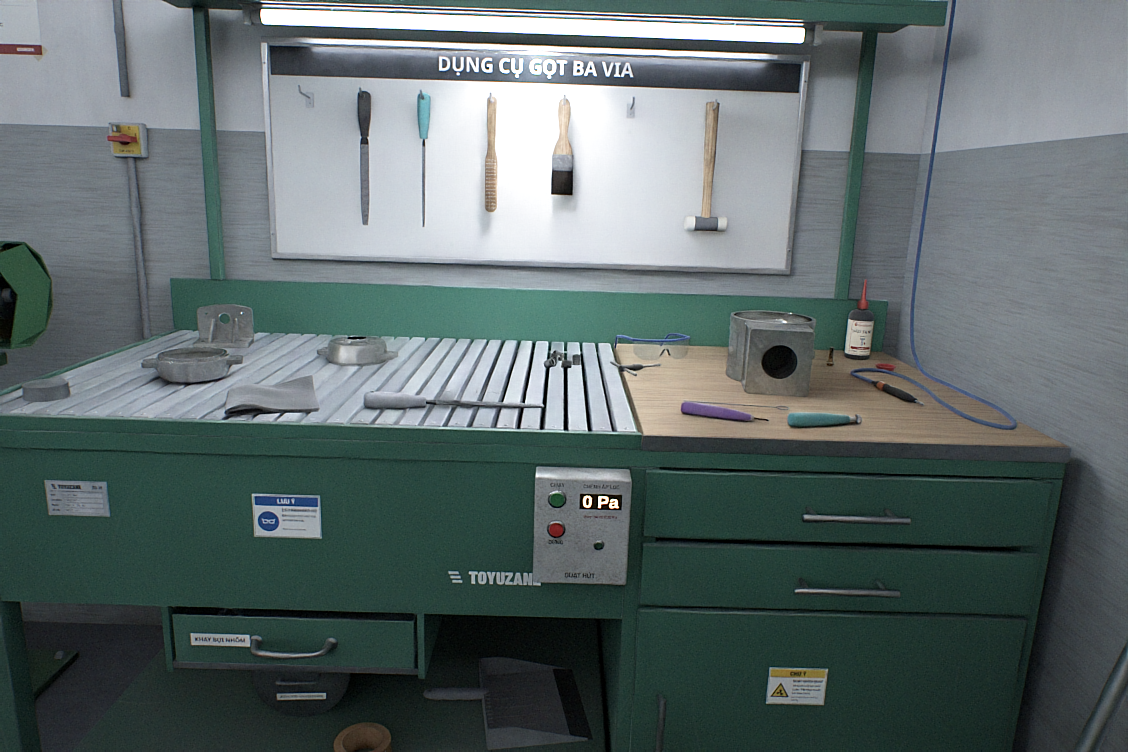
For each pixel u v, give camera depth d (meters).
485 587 1.301
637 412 1.358
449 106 1.866
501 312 1.956
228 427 1.230
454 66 1.846
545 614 1.313
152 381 1.472
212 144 1.854
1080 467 1.291
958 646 1.314
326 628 1.317
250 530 1.276
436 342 1.912
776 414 1.373
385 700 1.691
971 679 1.329
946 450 1.241
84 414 1.240
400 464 1.251
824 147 1.908
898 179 1.926
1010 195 1.519
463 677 1.781
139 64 1.858
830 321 1.965
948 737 1.355
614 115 1.873
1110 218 1.238
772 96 1.864
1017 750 1.439
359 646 1.325
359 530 1.277
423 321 1.961
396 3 1.562
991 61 1.601
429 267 1.970
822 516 1.216
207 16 1.804
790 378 1.494
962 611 1.299
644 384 1.558
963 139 1.706
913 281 1.779
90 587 1.298
